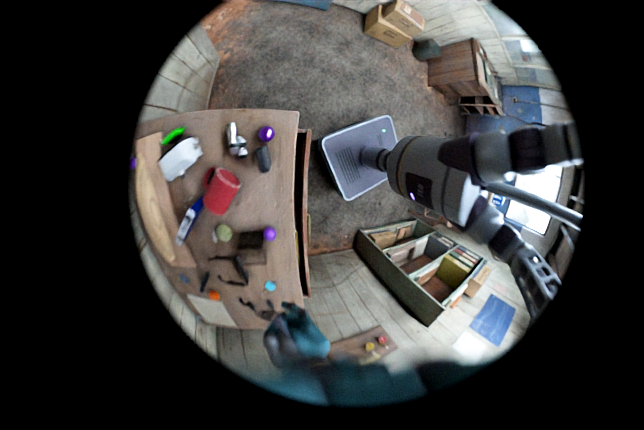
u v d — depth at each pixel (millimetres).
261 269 450
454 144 446
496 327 507
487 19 444
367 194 1654
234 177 338
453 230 2403
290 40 848
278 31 759
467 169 396
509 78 1171
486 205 467
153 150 161
